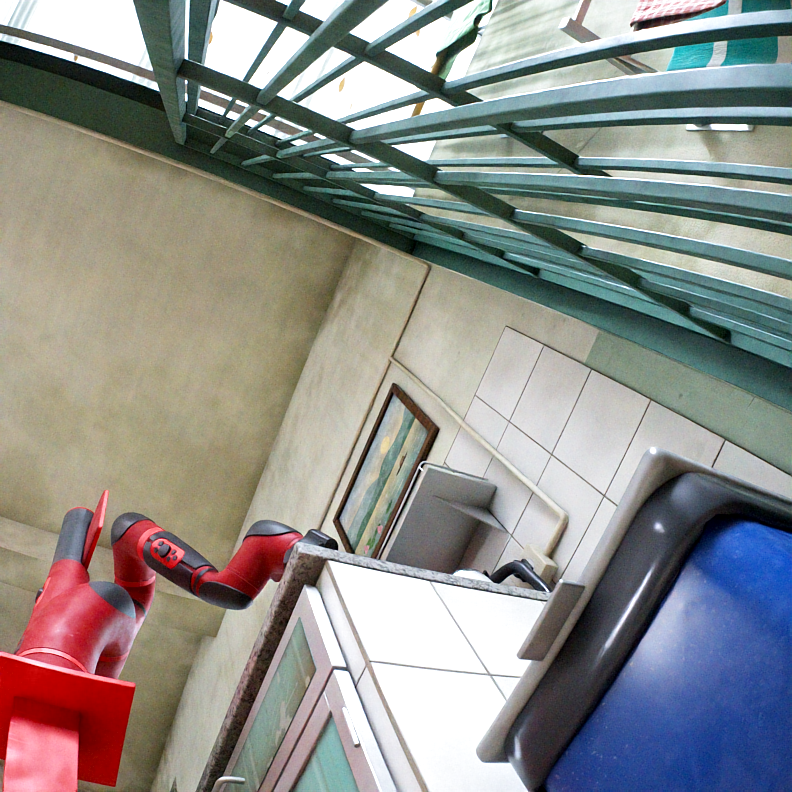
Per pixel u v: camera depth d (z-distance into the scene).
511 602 0.911
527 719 0.454
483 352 1.774
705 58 1.067
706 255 0.430
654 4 1.057
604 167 0.677
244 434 3.362
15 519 3.107
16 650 0.850
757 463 0.897
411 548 1.483
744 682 0.321
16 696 0.737
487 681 0.682
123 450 3.190
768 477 0.871
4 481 3.034
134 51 2.453
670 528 0.402
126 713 0.797
